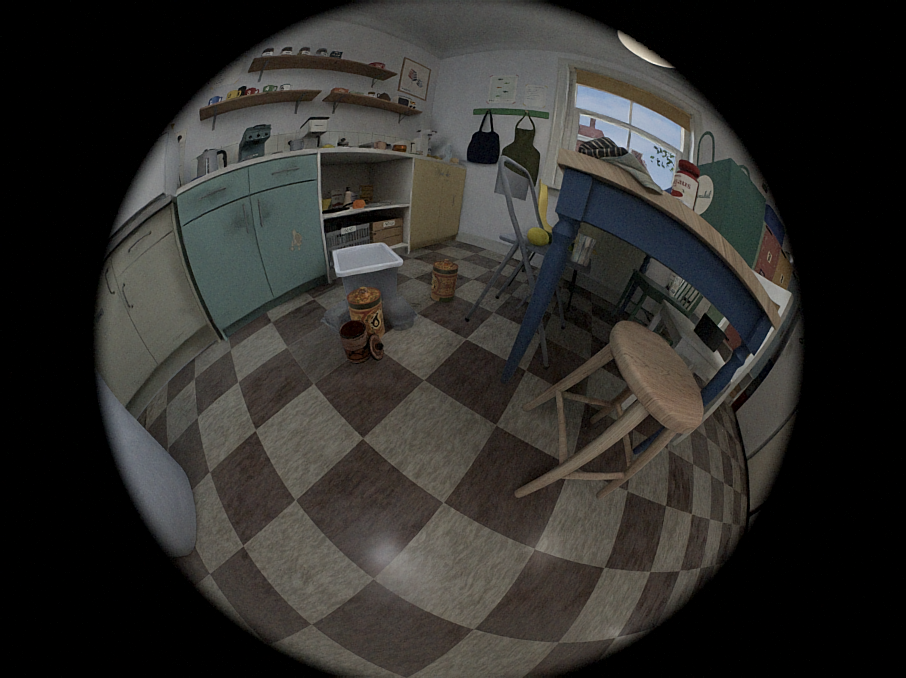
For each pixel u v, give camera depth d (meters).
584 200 0.301
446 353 0.847
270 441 0.446
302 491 0.370
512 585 0.239
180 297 0.371
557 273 0.439
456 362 0.816
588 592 0.158
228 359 0.623
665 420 0.176
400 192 1.386
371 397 0.650
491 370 0.803
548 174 1.301
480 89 0.955
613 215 0.291
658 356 0.272
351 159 1.013
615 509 0.367
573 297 1.475
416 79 0.866
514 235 0.770
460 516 0.403
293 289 1.034
